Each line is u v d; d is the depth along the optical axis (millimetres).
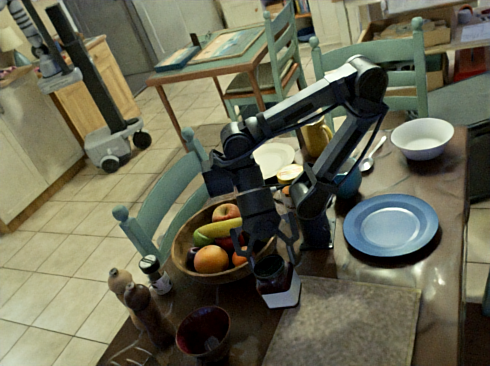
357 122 835
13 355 2106
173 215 2656
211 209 1133
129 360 809
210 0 4387
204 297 976
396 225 963
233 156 825
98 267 2466
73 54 3011
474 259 1735
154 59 5148
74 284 2408
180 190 1361
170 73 2655
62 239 2831
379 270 886
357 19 3722
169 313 970
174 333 903
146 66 5344
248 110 3313
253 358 812
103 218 2885
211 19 4516
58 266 2597
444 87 2043
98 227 2813
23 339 2176
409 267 869
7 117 3025
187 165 1389
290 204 1075
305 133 1249
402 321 774
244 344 843
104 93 3198
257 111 3287
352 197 1091
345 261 934
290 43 2943
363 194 1092
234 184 866
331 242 988
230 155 823
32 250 2836
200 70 2518
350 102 802
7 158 3030
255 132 815
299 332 822
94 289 2319
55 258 2676
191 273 944
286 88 2639
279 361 786
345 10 2329
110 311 2144
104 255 2542
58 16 2886
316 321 830
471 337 1026
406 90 2571
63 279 2477
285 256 1002
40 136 3257
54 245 2802
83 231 2830
